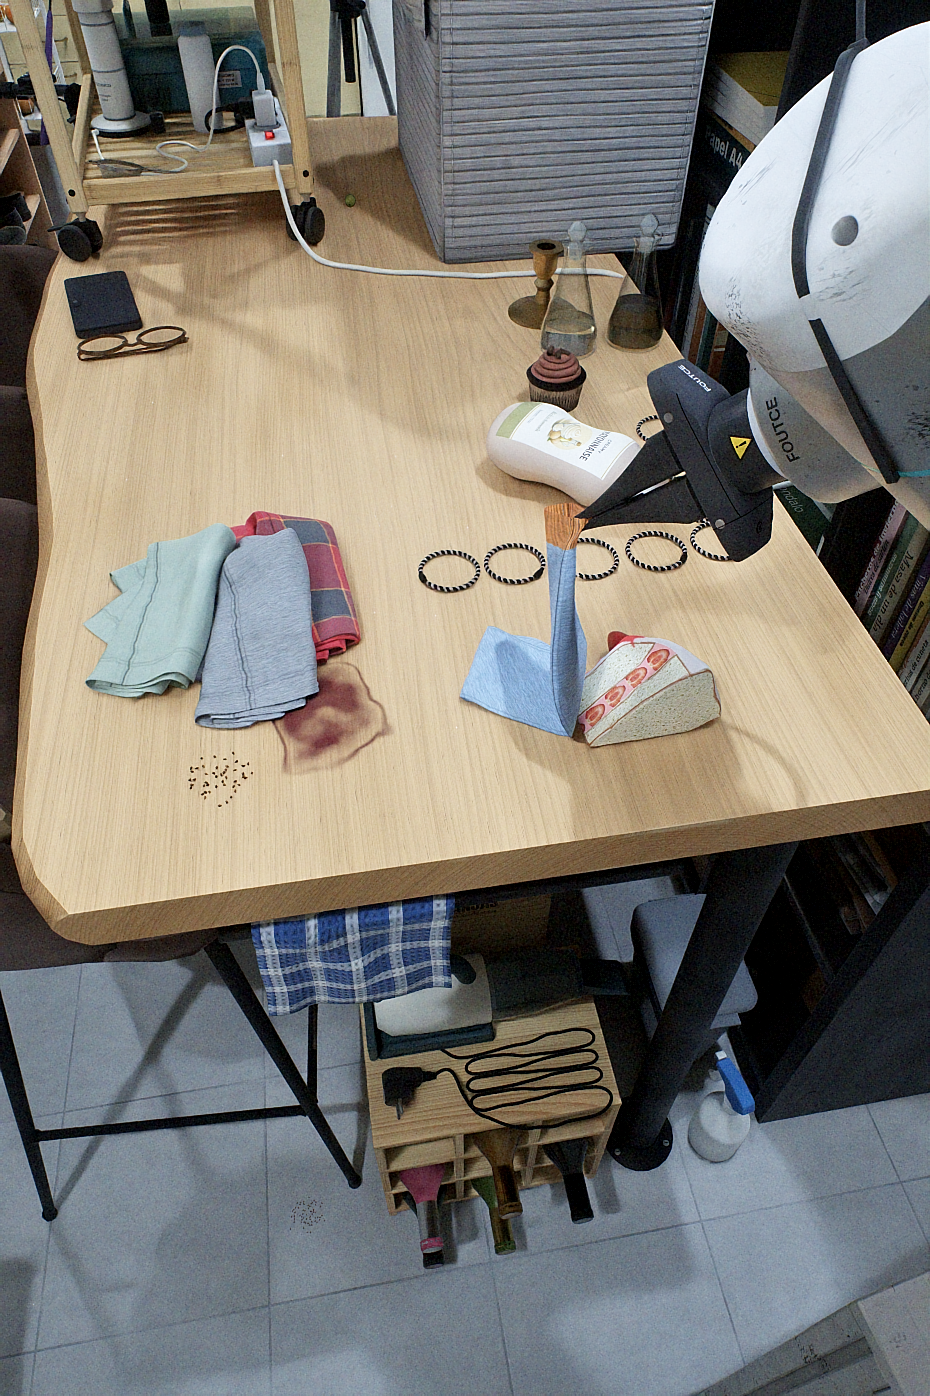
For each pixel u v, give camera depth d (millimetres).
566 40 1120
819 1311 1341
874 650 777
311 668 740
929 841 947
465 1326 1330
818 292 257
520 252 1298
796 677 756
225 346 1137
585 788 680
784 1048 1520
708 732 717
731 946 966
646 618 804
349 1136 1504
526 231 1279
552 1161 1318
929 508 329
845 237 252
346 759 699
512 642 772
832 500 475
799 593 826
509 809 668
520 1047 1255
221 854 642
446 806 670
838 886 1268
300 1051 1598
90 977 1690
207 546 783
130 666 752
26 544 1032
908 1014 1242
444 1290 1360
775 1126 1514
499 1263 1383
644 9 1110
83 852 644
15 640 1106
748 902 899
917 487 319
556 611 634
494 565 853
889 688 748
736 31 1302
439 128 1175
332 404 1045
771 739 712
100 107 1545
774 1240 1403
